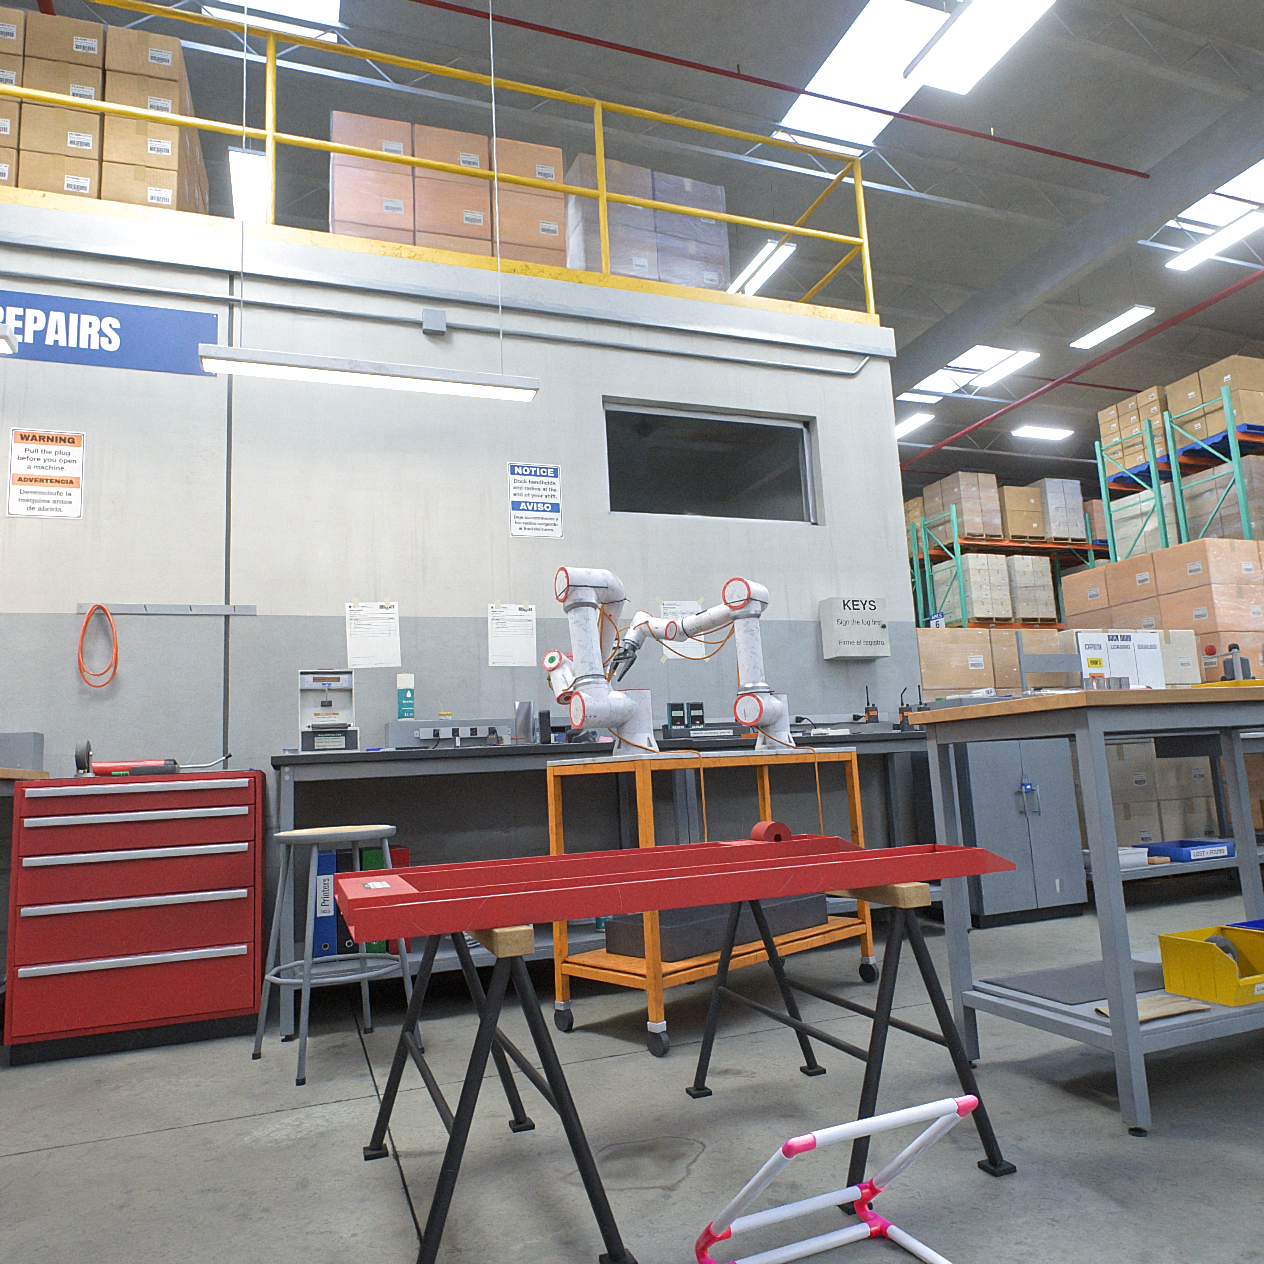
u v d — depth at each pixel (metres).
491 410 4.232
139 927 2.902
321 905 3.129
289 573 3.810
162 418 3.732
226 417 3.819
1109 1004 1.900
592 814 4.100
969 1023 2.315
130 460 3.665
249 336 3.903
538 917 1.496
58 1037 2.796
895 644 4.811
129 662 3.552
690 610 4.426
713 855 2.177
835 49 9.893
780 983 2.339
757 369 4.778
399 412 4.079
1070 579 6.859
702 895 1.600
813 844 2.274
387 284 4.121
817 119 10.921
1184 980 2.122
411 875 1.933
